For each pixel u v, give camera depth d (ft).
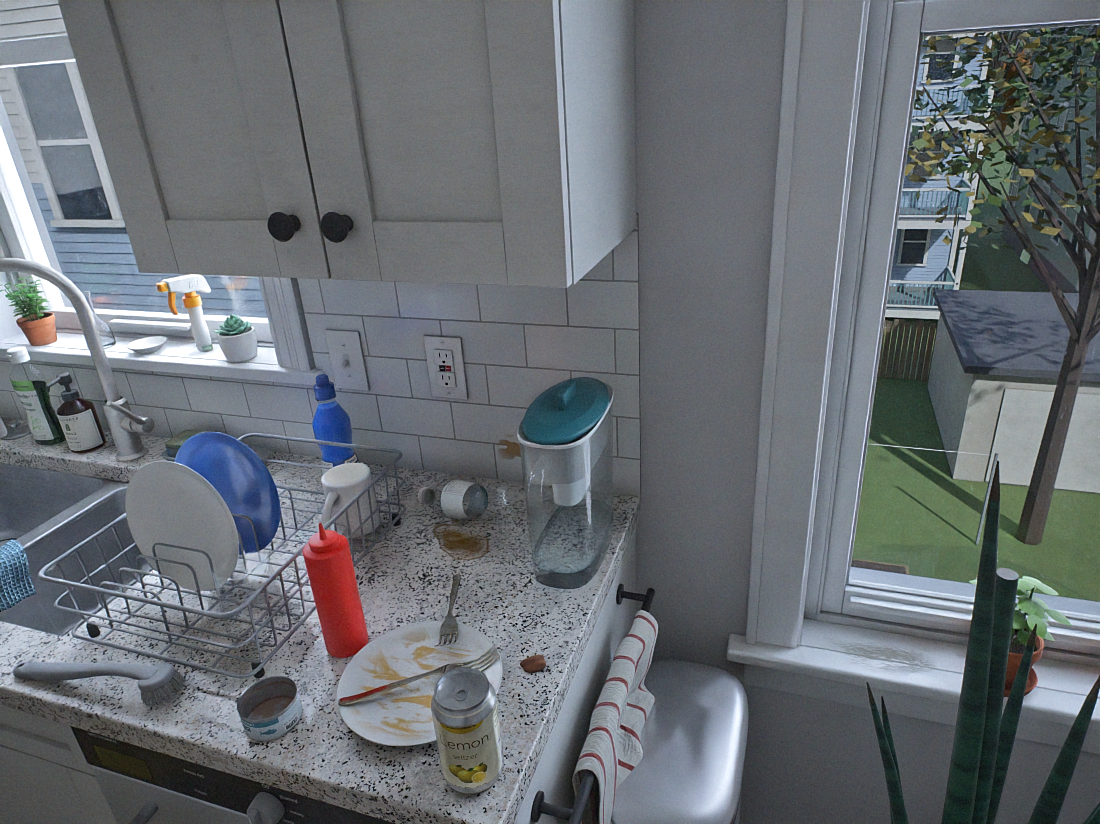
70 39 2.866
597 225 2.896
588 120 2.669
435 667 3.035
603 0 2.716
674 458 4.016
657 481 4.113
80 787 3.540
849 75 2.960
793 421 3.650
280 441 4.893
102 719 2.939
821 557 4.238
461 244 2.691
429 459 4.541
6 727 3.567
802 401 3.592
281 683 2.925
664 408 3.909
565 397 3.280
